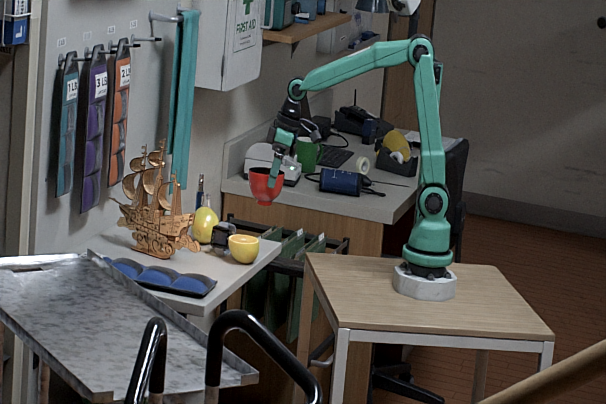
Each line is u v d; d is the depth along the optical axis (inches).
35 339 105.95
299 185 196.94
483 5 327.12
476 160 332.66
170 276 139.70
